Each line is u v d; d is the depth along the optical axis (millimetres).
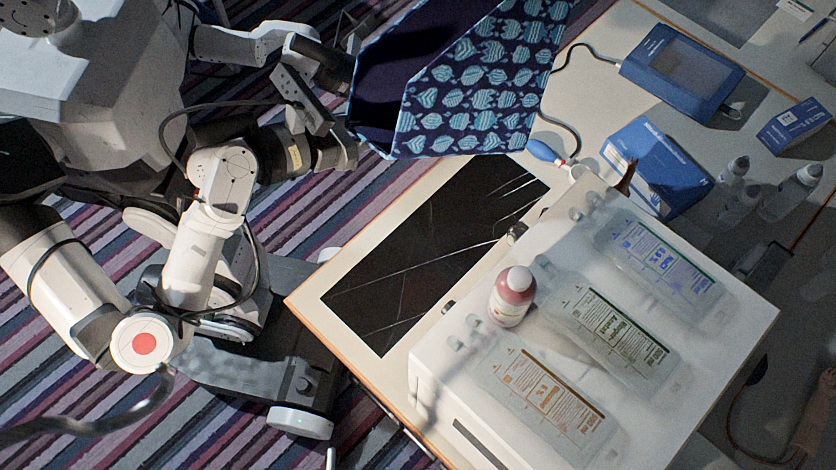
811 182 1321
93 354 771
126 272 2193
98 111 814
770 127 1520
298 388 1771
